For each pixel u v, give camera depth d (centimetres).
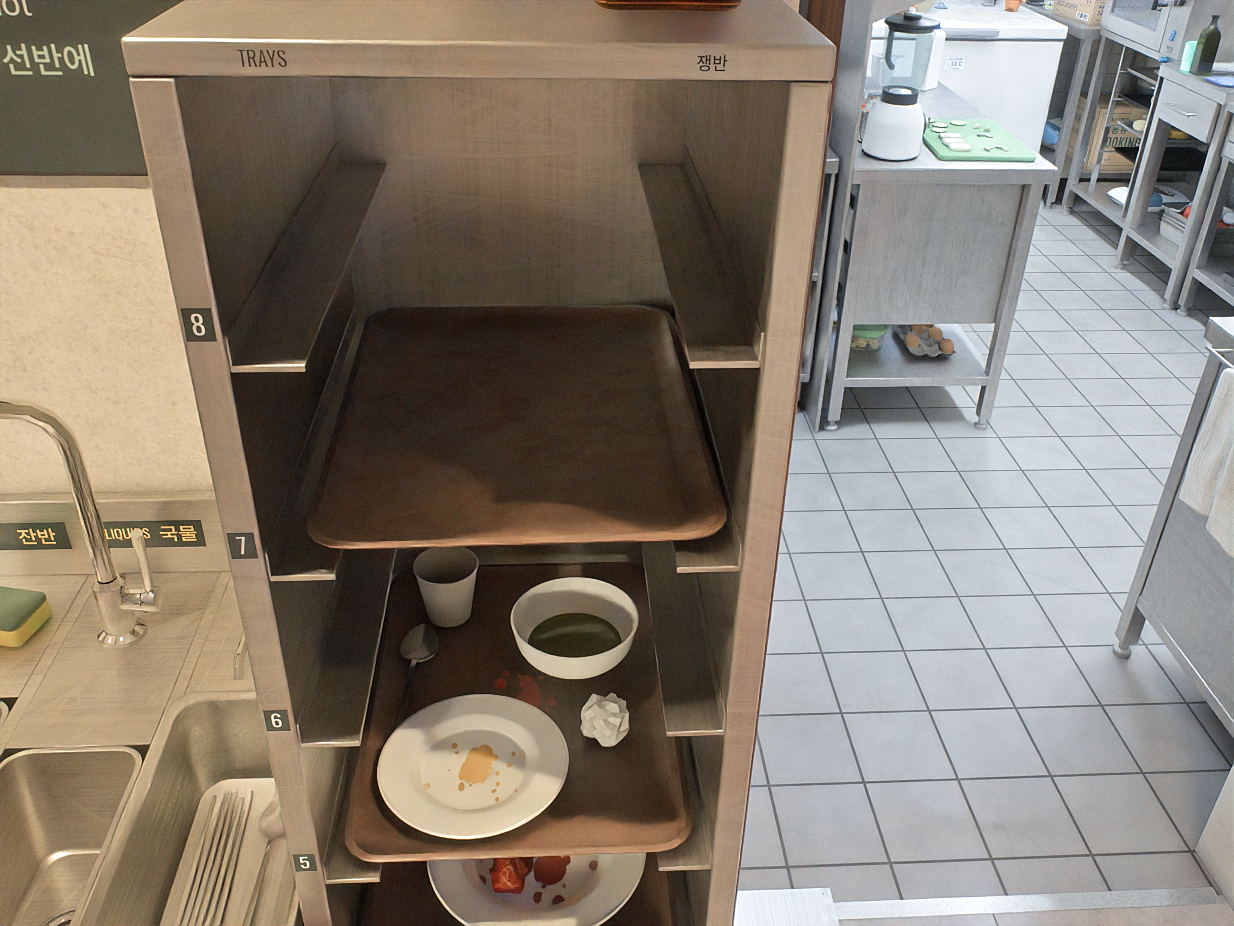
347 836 95.8
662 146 106.0
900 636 266.4
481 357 106.1
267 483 76.7
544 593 119.7
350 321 109.0
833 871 207.8
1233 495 205.9
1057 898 203.7
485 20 63.8
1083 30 501.4
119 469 130.7
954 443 346.8
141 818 105.0
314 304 76.4
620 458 90.6
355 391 97.2
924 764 231.3
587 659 109.3
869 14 284.8
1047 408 368.1
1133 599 253.7
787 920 198.3
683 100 103.9
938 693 249.7
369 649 94.8
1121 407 369.9
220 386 68.3
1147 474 333.3
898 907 201.3
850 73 303.2
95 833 117.0
